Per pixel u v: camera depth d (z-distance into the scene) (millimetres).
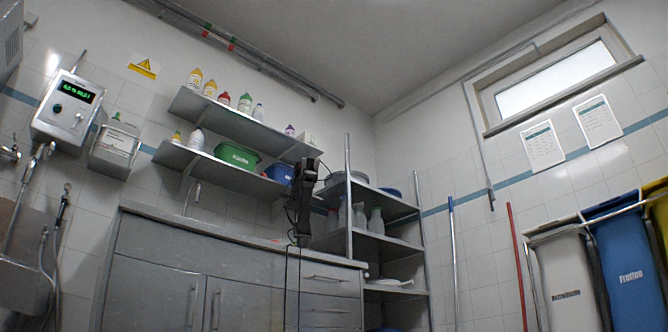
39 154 921
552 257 1320
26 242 964
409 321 2210
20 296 618
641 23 1568
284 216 2097
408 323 2209
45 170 1130
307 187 1548
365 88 2975
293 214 2157
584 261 1230
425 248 2308
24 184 996
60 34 1338
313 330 1277
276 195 1947
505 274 1839
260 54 2390
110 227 1026
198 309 985
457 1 2161
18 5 850
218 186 1829
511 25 2320
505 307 1760
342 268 1532
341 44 2520
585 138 1715
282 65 2521
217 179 1755
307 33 2410
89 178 1291
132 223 932
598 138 1651
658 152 1356
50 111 1113
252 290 1162
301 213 1515
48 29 1283
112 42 1590
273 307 1195
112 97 1503
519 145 2057
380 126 3196
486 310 1840
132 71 1647
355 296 1519
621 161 1515
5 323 589
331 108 2911
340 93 3024
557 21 2048
